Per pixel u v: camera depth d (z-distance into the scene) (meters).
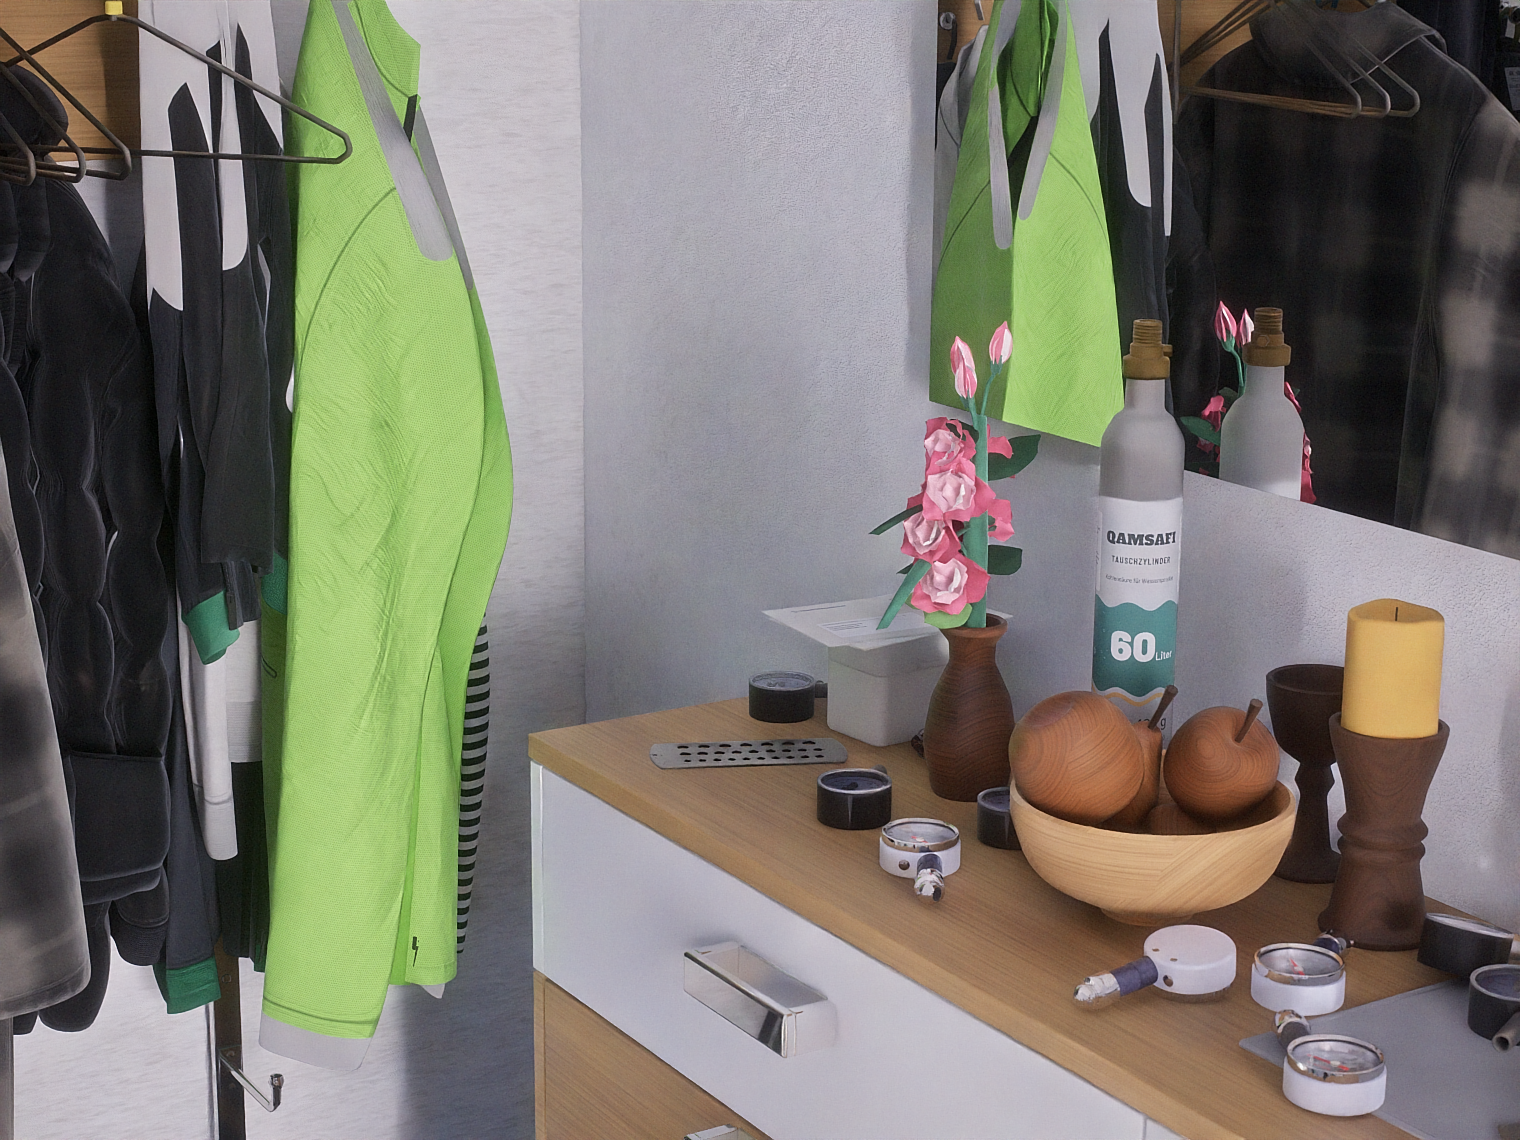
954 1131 1.734
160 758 2.420
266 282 2.326
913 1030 1.761
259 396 2.285
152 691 2.439
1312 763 1.865
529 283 2.781
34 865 2.036
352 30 2.267
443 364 2.347
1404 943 1.750
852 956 1.814
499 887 2.912
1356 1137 1.488
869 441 2.391
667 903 2.029
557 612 2.880
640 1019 2.090
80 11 2.458
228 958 2.720
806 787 2.066
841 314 2.406
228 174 2.241
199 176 2.233
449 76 2.687
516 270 2.770
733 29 2.502
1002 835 1.931
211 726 2.471
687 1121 2.044
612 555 2.830
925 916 1.806
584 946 2.158
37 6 2.437
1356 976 1.710
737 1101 1.974
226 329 2.260
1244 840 1.724
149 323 2.322
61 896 2.058
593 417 2.829
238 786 2.594
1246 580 1.989
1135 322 1.925
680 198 2.621
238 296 2.261
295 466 2.296
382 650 2.346
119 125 2.498
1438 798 1.848
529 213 2.765
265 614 2.425
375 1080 2.881
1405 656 1.710
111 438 2.395
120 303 2.383
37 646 2.024
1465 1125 1.500
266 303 2.310
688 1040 2.027
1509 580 1.769
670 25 2.599
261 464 2.296
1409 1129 1.494
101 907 2.472
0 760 2.012
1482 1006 1.611
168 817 2.436
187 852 2.572
